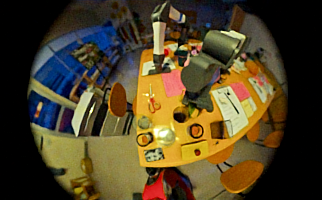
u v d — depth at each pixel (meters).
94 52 0.837
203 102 0.162
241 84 0.275
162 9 0.128
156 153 0.219
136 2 1.216
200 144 0.193
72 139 0.599
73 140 0.615
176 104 0.335
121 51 3.198
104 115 0.587
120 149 0.873
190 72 0.100
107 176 0.545
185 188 0.308
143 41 1.599
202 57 0.083
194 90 0.110
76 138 0.736
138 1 1.180
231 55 0.056
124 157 0.790
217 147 0.179
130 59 2.595
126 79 1.798
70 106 0.810
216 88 0.319
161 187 0.216
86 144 0.944
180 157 0.207
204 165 0.520
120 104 0.537
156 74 0.482
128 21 1.737
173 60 0.537
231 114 0.221
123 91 0.640
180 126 0.277
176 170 0.565
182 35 0.353
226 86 0.306
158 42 0.282
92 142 0.987
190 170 0.539
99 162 0.716
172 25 2.894
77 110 0.378
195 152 0.165
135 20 2.288
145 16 2.208
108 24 1.921
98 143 0.965
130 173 0.623
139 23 2.557
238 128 0.172
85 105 0.360
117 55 3.044
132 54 2.952
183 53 0.369
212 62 0.075
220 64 0.077
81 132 0.276
